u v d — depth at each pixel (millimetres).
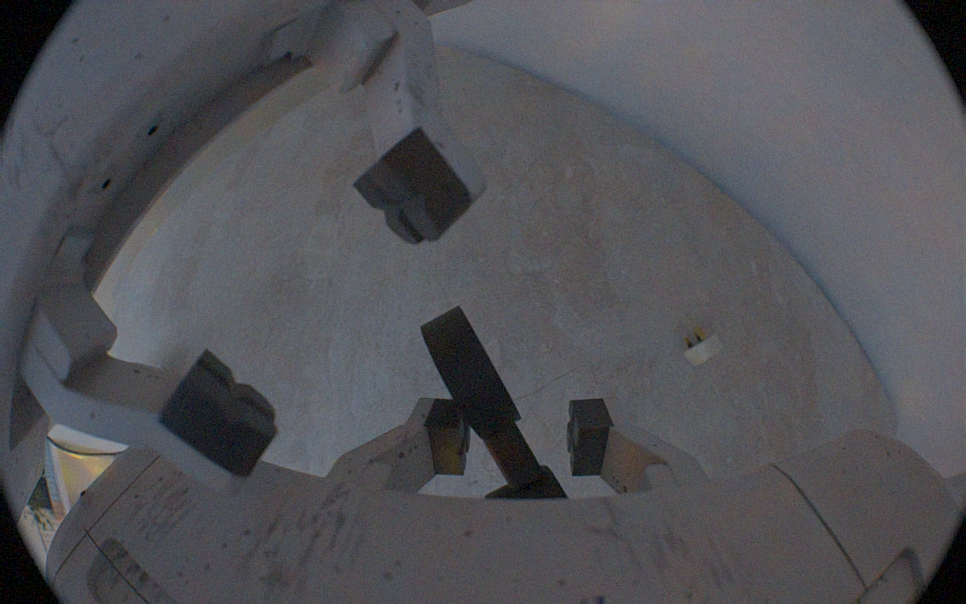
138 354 426
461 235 505
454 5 67
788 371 403
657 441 67
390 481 62
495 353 432
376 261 490
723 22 314
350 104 683
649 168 571
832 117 265
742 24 287
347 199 545
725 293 462
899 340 306
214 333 446
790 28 213
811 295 459
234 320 455
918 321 235
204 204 578
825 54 190
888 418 324
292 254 502
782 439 359
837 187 340
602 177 556
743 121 444
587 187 545
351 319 453
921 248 186
